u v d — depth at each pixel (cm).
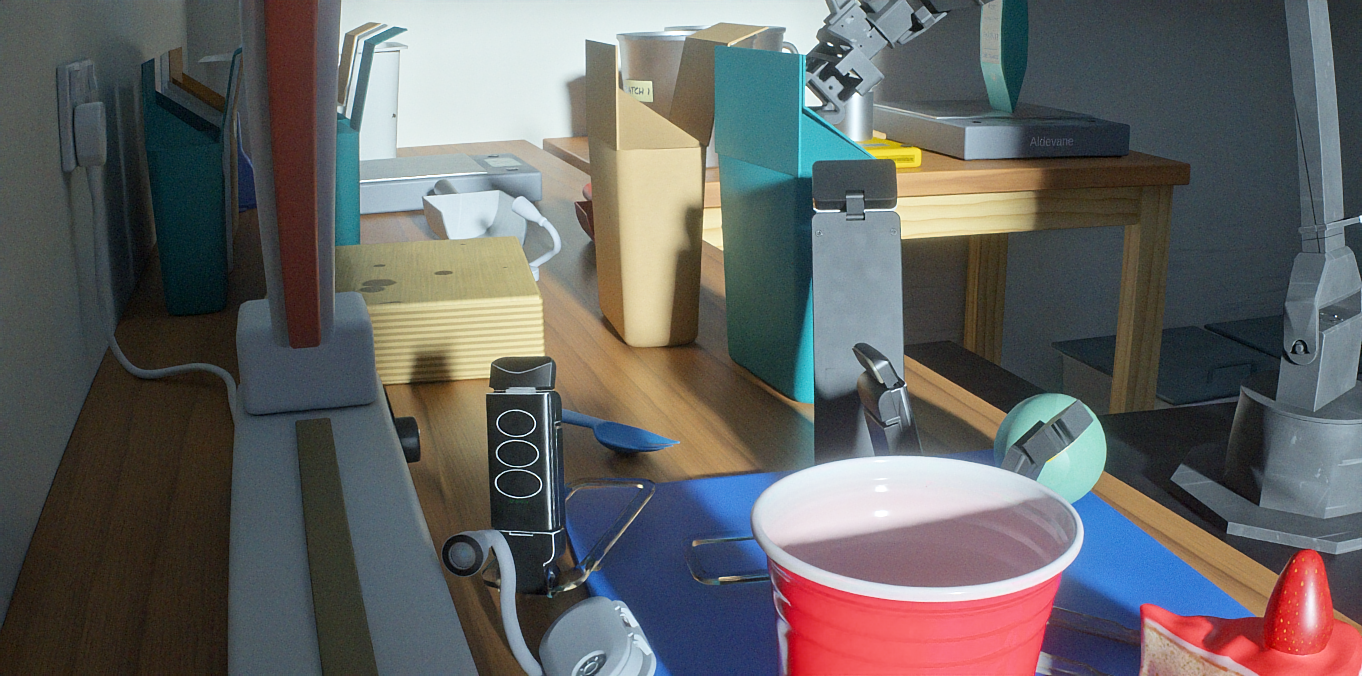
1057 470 60.3
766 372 85.2
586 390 84.9
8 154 61.9
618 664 44.9
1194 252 278.3
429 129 216.9
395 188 149.9
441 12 212.1
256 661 38.6
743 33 91.1
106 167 101.4
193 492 66.7
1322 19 80.2
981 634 31.7
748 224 84.3
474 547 46.0
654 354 93.0
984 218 191.1
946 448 73.8
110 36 104.8
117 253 106.1
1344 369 84.5
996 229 192.3
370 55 105.2
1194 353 247.5
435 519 64.2
